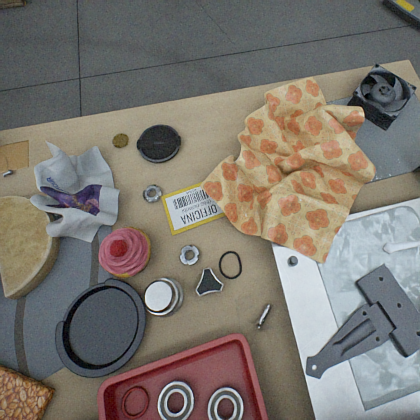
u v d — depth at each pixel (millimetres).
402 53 1772
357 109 505
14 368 413
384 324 397
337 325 404
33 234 452
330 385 378
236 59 1706
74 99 1567
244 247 485
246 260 478
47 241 450
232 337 411
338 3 1903
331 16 1859
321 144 484
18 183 509
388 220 459
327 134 491
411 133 576
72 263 466
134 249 428
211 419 388
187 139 552
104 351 422
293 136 553
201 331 439
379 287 412
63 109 1543
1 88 1574
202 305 452
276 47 1750
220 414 401
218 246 484
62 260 467
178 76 1647
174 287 431
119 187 514
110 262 417
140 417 397
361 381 381
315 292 418
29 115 1522
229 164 498
